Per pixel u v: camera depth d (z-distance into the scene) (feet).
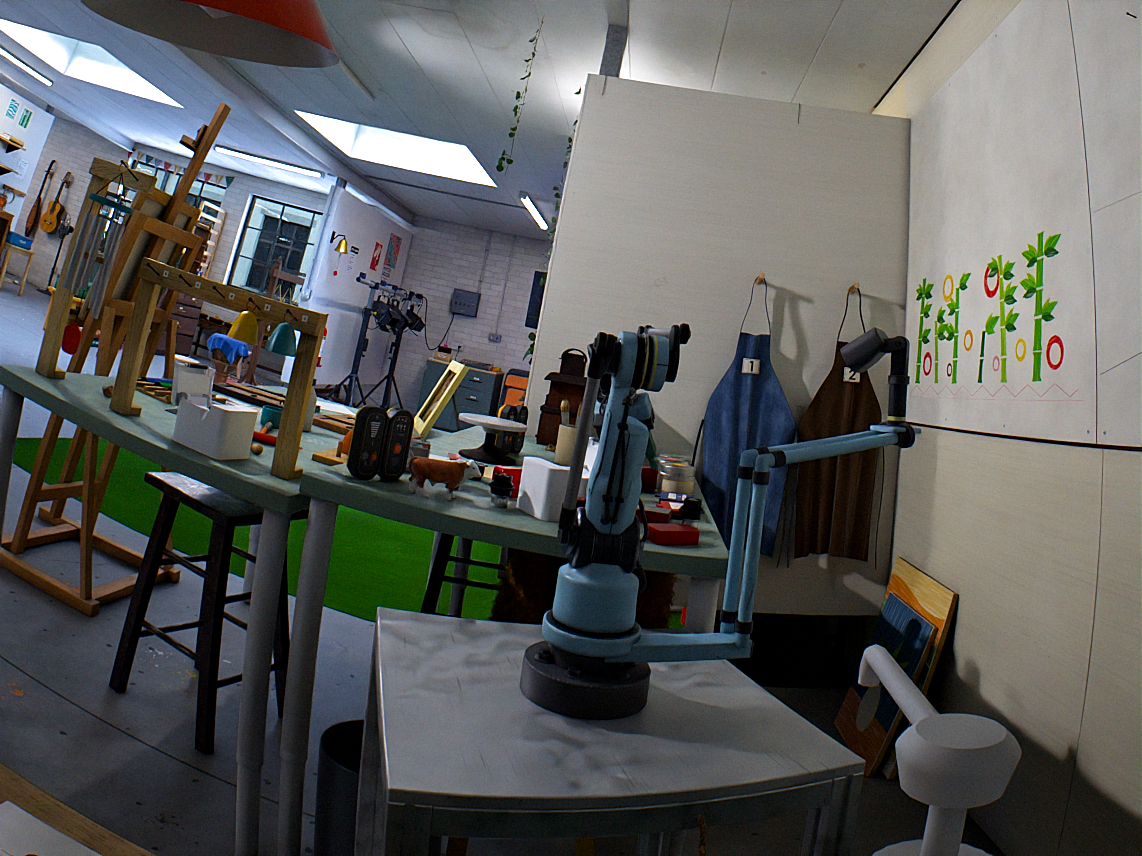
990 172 6.711
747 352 7.813
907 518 6.708
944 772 0.354
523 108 13.692
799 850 3.109
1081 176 5.029
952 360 6.634
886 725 4.550
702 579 3.188
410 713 1.628
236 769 2.665
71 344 3.229
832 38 9.600
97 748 2.128
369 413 3.568
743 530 2.618
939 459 6.364
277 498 3.018
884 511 7.132
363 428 3.502
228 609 5.142
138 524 6.226
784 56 10.260
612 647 2.081
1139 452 3.556
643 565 3.155
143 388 4.145
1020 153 6.140
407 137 20.717
